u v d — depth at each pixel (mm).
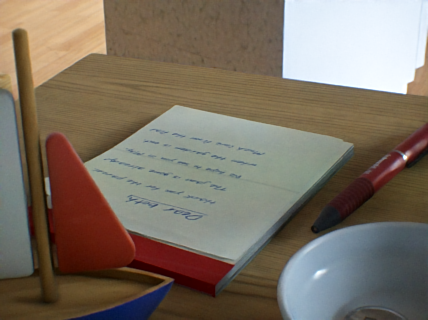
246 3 1757
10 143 266
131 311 293
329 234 327
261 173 413
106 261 291
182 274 336
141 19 2024
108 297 297
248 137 451
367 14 1894
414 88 2537
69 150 271
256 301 330
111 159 427
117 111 501
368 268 331
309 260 318
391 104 507
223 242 357
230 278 342
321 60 1826
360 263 331
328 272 324
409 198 403
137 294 293
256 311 324
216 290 334
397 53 2034
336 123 482
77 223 282
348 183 417
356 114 494
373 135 467
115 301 295
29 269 287
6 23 3157
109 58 585
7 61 2780
